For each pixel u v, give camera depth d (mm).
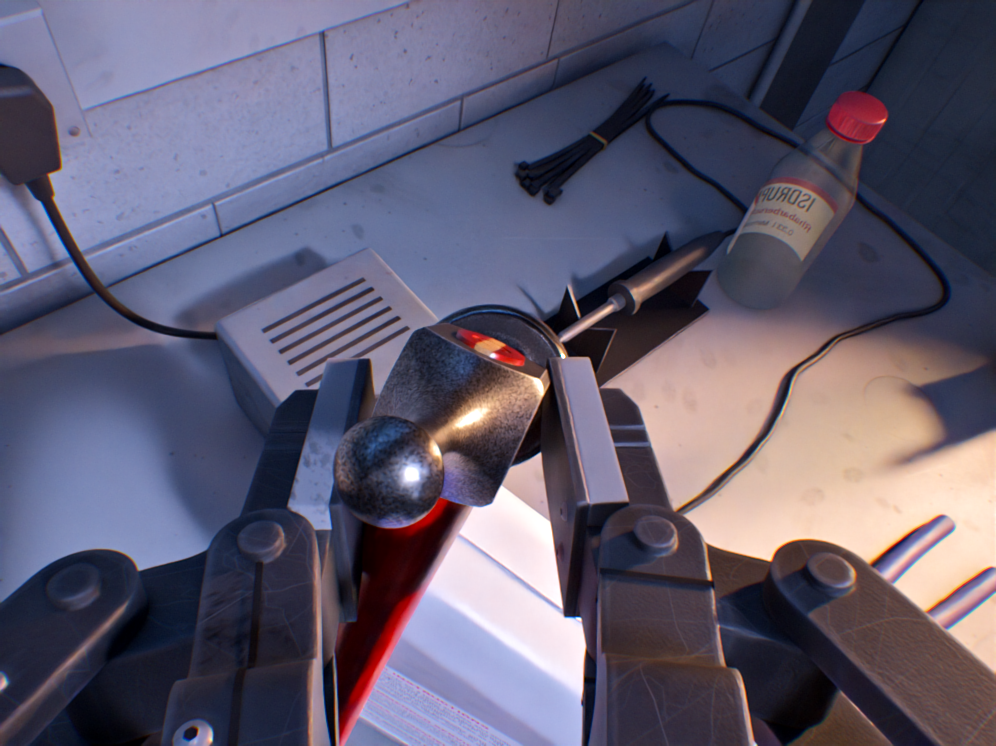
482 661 221
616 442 110
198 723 61
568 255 617
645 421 536
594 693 92
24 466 461
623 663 68
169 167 532
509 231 623
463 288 583
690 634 76
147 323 480
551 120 710
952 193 1444
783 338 596
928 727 68
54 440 473
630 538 87
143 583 86
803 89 1237
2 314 526
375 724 385
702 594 80
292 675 66
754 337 593
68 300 555
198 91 505
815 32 1105
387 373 422
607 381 547
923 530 501
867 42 1293
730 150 719
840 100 482
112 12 410
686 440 532
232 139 551
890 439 555
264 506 97
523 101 755
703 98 760
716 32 918
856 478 532
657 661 69
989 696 71
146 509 456
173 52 449
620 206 657
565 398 112
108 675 79
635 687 65
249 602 78
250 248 578
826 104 1380
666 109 742
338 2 501
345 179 662
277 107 558
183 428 488
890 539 509
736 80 1053
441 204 631
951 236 1486
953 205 1454
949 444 559
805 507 514
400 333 438
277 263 574
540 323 140
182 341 525
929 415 572
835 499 521
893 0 1235
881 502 524
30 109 344
